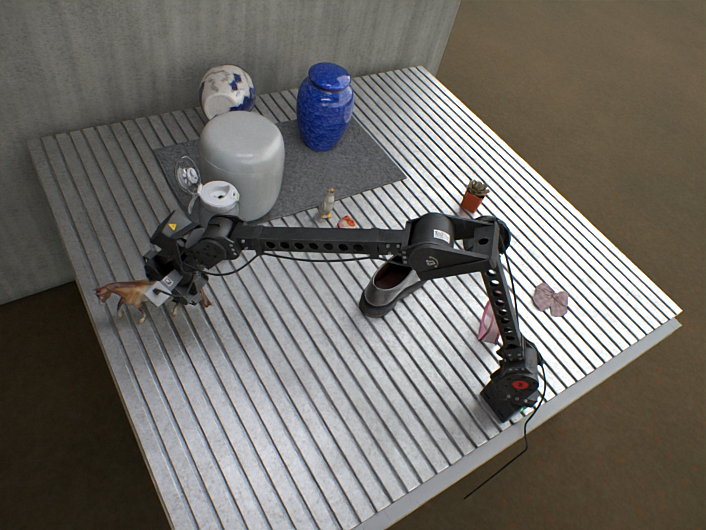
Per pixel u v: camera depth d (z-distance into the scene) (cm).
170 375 109.8
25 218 170.9
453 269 84.4
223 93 145.9
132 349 111.8
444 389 119.6
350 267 137.1
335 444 108.3
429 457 108.9
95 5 135.5
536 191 172.6
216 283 126.3
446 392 119.2
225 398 109.0
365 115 181.6
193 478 98.0
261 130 125.3
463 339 130.1
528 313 138.3
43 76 141.3
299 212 146.1
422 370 121.8
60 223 128.9
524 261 151.0
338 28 185.3
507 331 103.4
